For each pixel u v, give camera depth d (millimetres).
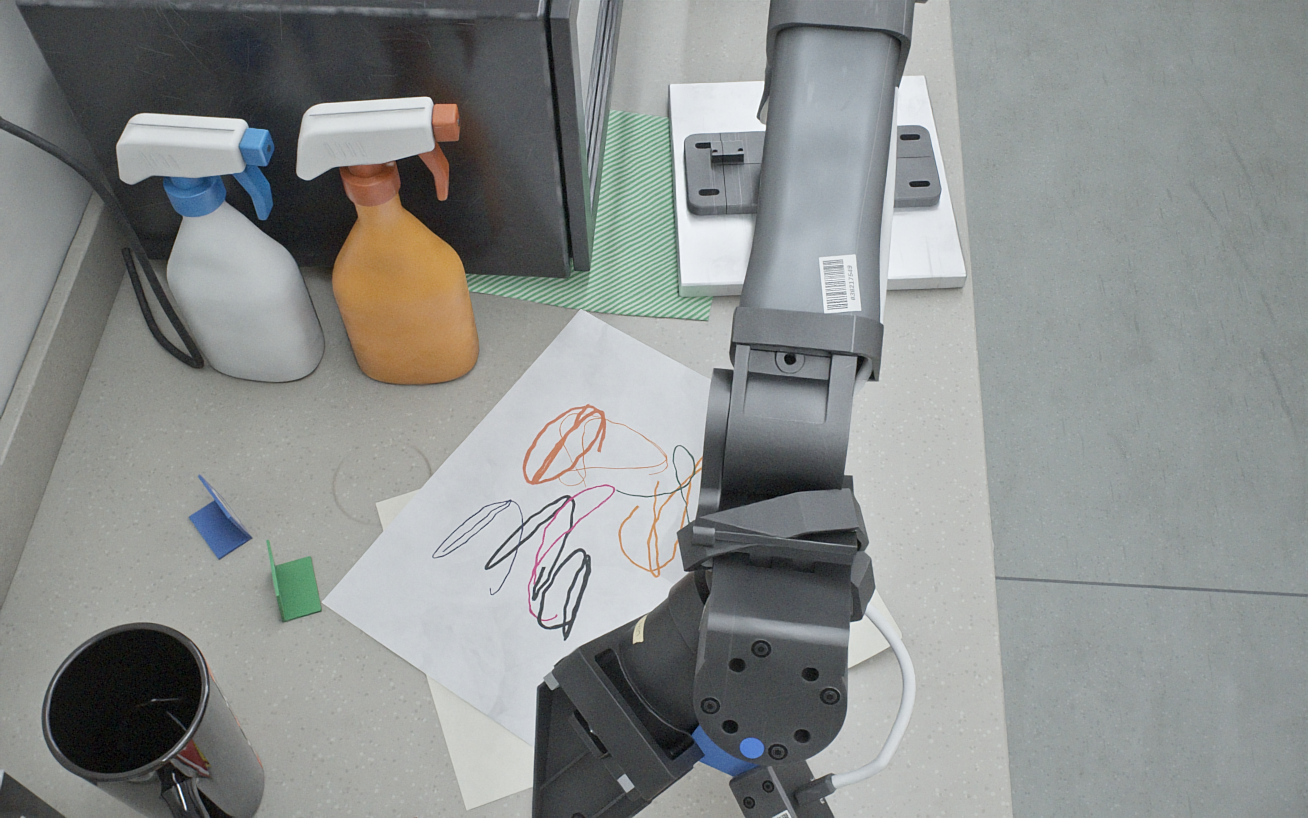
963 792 766
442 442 908
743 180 996
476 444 905
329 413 923
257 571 857
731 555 560
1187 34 2231
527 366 941
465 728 795
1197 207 2019
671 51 1116
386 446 907
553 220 908
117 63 817
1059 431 1805
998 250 1983
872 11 552
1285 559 1690
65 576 859
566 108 824
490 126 837
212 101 838
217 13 776
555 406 921
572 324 959
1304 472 1759
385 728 797
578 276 983
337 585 850
